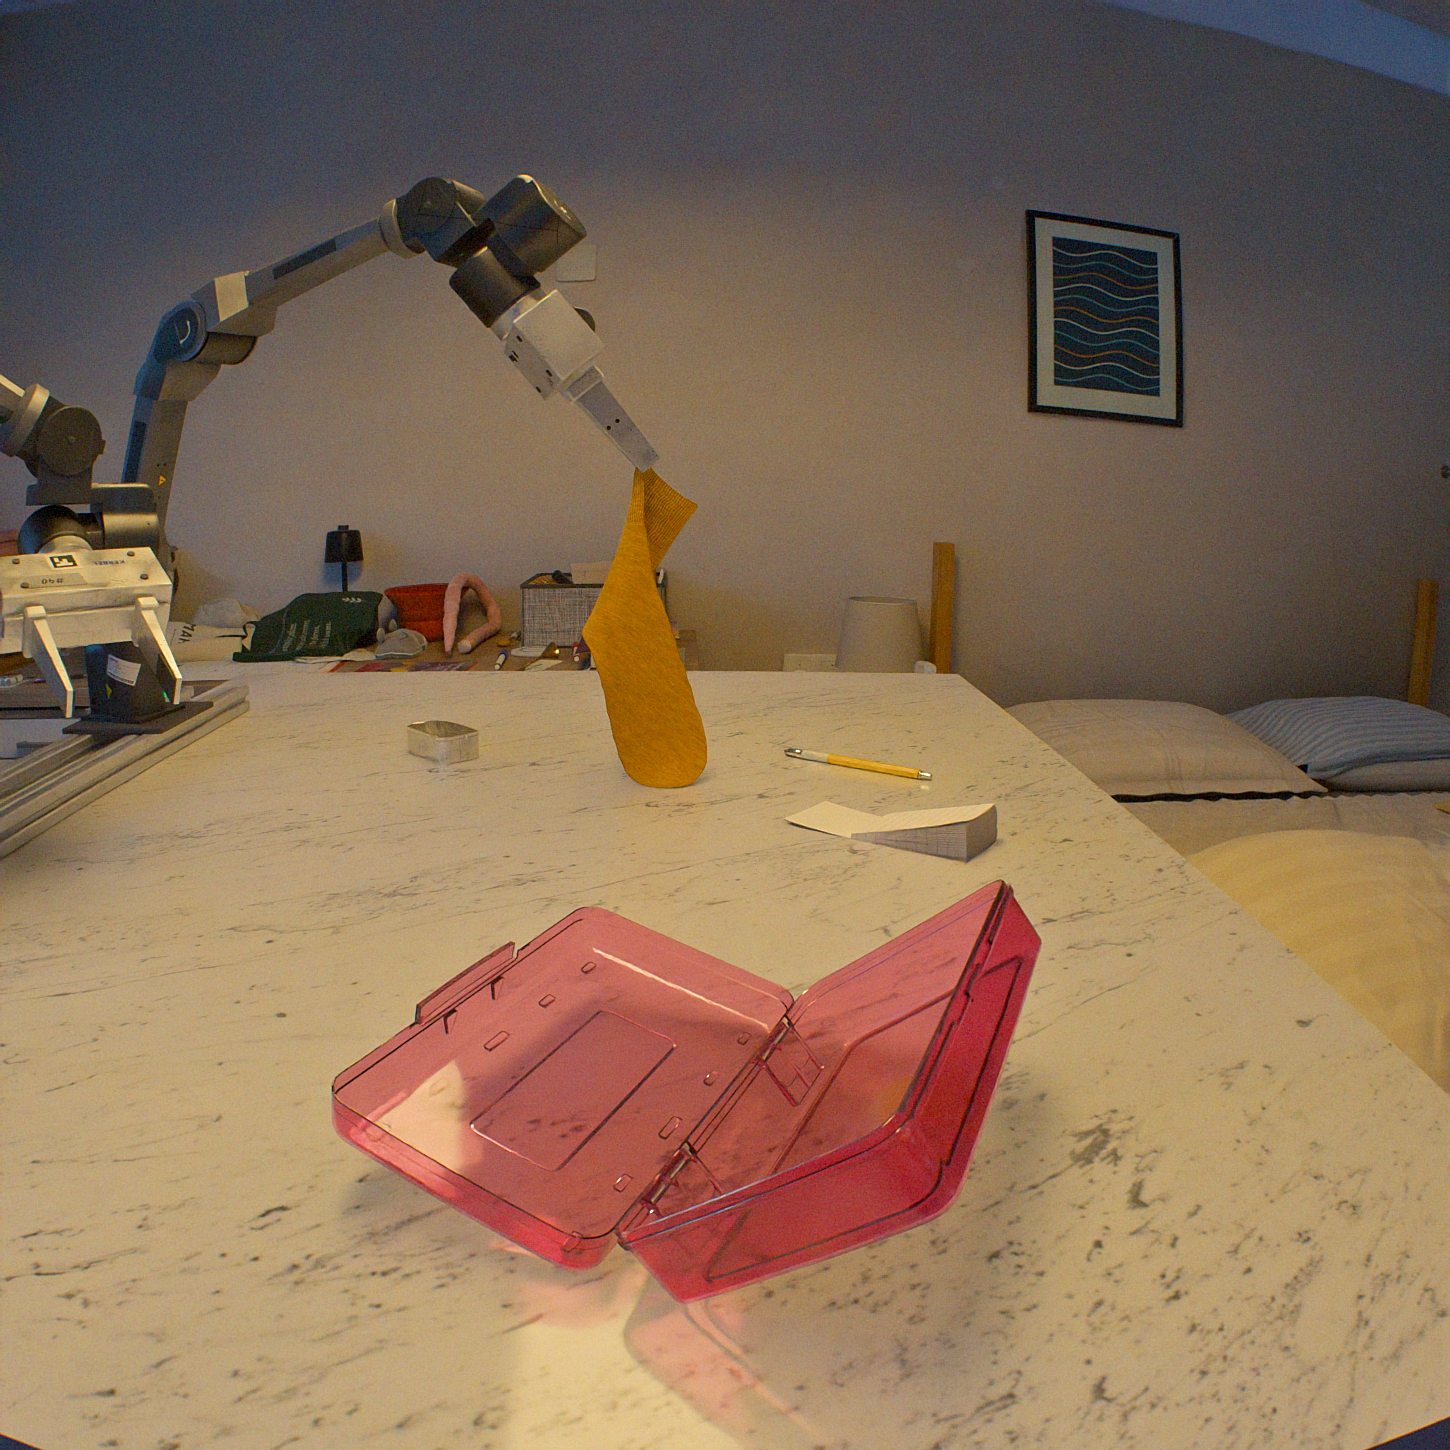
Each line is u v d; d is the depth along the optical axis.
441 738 0.939
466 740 0.957
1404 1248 0.296
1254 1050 0.454
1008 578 2.393
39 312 2.089
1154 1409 0.248
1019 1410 0.255
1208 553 2.398
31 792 0.725
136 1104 0.389
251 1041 0.455
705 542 2.343
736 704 1.214
